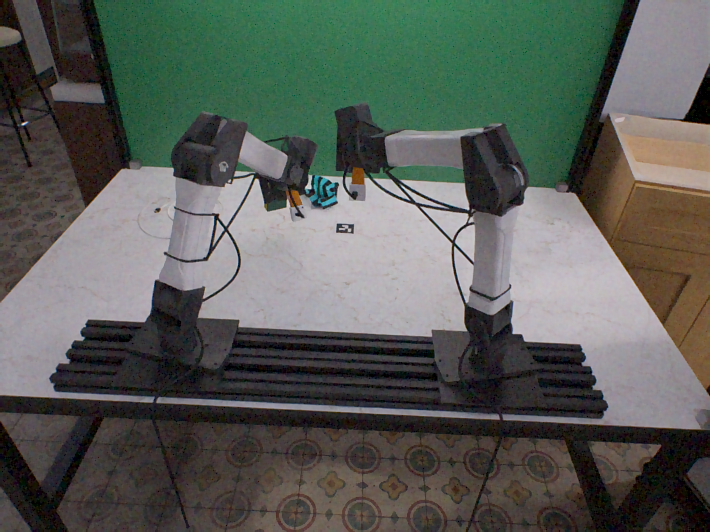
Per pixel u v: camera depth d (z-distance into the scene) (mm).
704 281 1596
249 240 1412
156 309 950
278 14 1447
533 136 1647
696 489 1464
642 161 1947
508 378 989
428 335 1141
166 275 921
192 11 1448
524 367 1000
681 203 1475
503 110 1598
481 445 1758
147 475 1613
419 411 973
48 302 1170
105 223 1448
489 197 788
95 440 1704
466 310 942
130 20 1466
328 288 1259
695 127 1906
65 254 1321
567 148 1669
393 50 1498
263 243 1404
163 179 1676
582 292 1294
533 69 1521
